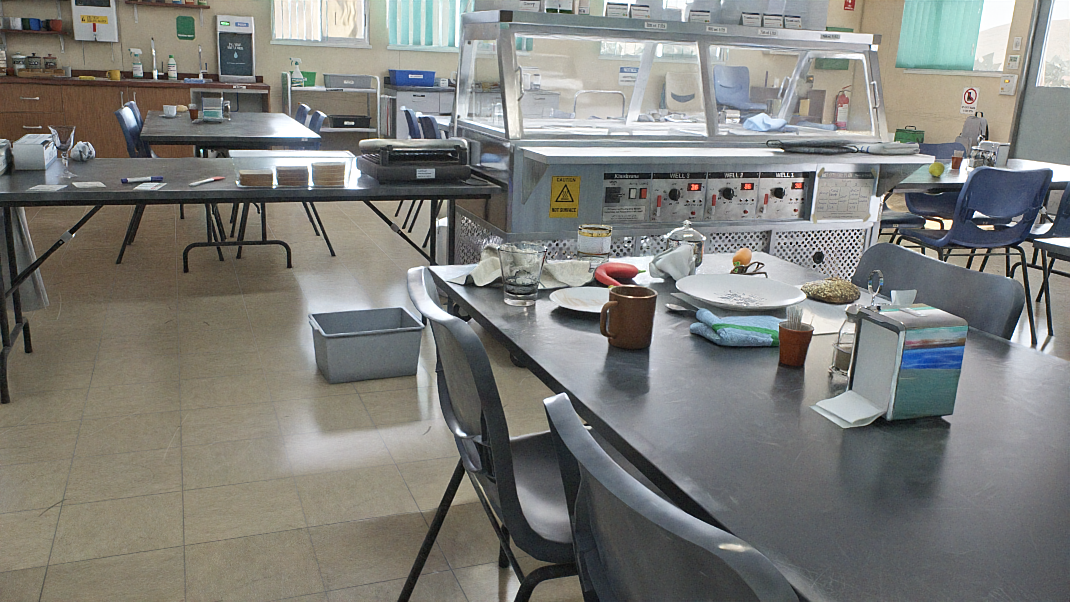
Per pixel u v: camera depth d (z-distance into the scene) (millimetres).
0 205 2721
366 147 3291
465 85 3794
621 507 906
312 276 4838
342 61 8223
